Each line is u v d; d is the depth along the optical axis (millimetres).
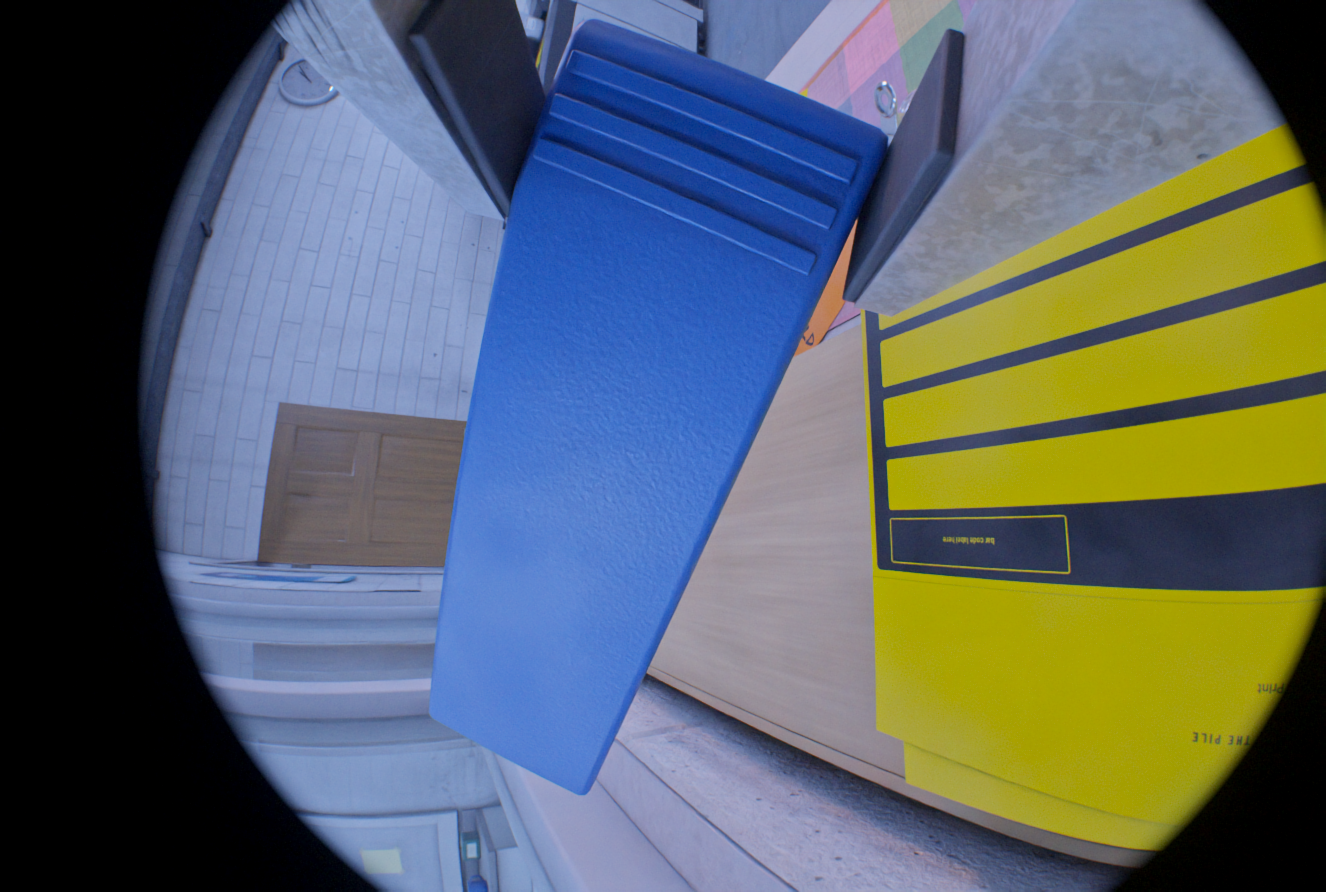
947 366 142
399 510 2609
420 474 2705
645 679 434
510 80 62
